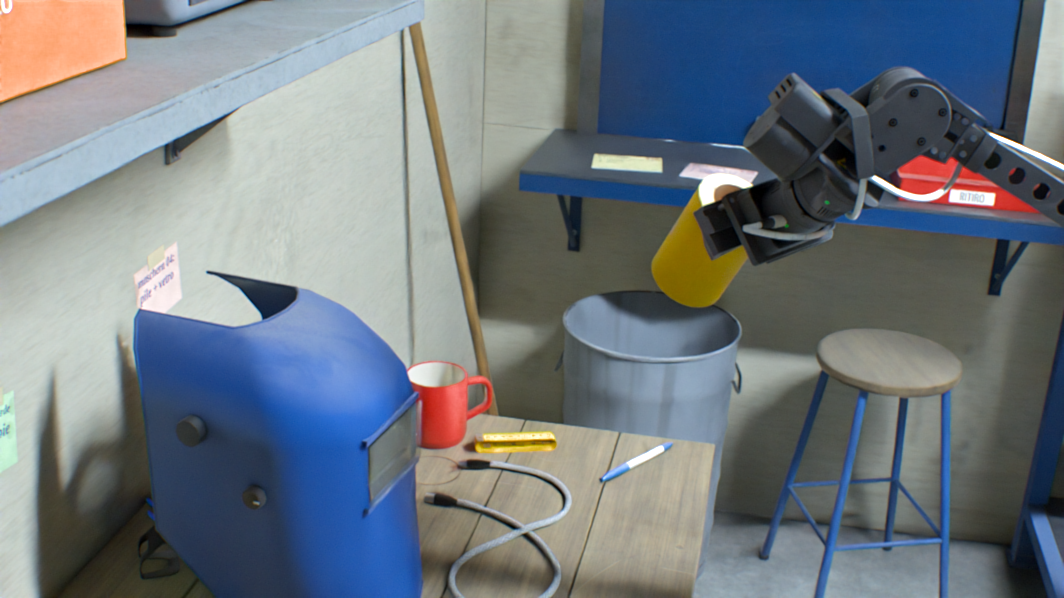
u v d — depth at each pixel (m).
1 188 0.633
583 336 2.878
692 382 2.588
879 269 2.861
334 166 1.946
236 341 1.110
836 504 2.569
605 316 2.910
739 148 2.786
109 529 1.333
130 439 1.365
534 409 3.158
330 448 1.105
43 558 1.199
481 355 2.381
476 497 1.450
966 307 2.851
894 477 2.888
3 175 0.634
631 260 2.971
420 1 1.362
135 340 1.130
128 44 1.005
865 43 2.658
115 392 1.322
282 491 1.104
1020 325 2.840
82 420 1.256
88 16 0.863
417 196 2.438
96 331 1.269
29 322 1.141
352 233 2.069
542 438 1.561
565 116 2.881
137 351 1.126
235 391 1.092
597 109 2.809
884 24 2.636
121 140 0.755
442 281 2.707
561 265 3.010
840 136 0.991
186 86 0.852
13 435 1.128
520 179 2.531
